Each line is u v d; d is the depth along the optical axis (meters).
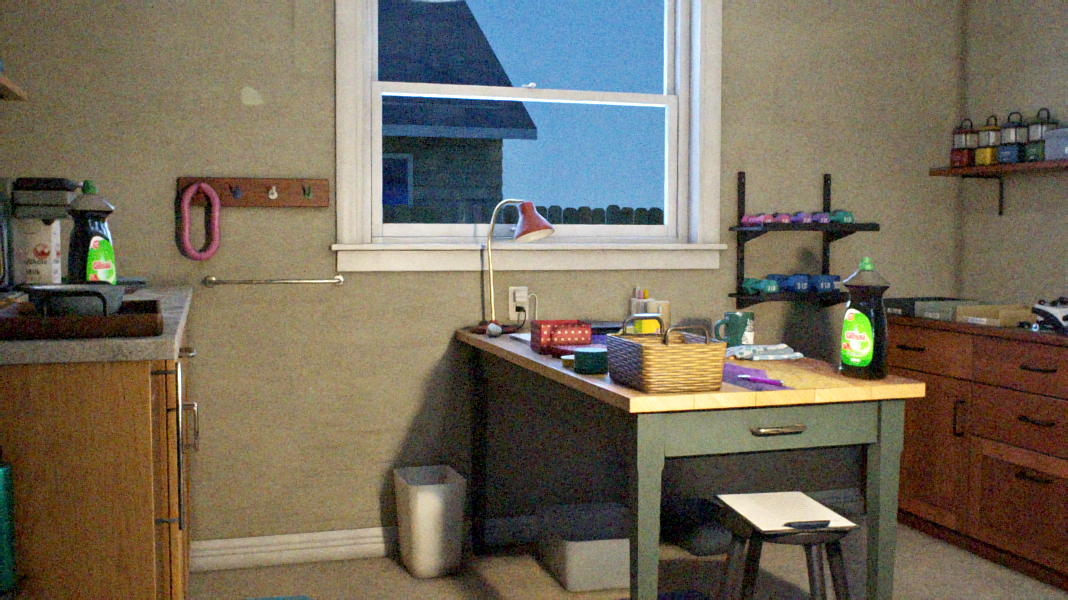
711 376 2.145
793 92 3.839
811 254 3.901
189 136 3.219
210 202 3.232
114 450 1.583
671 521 3.611
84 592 1.581
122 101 3.154
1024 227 3.764
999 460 3.280
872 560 2.327
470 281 3.514
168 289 2.985
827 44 3.871
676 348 2.115
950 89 4.046
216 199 3.204
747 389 2.181
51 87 3.092
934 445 3.581
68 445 1.563
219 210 3.212
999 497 3.281
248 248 3.292
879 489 2.296
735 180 3.788
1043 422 3.048
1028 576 3.249
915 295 4.051
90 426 1.571
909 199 4.018
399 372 3.459
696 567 3.355
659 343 2.365
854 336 2.326
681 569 3.335
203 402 3.277
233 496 3.321
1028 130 3.545
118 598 1.597
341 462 3.419
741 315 2.890
